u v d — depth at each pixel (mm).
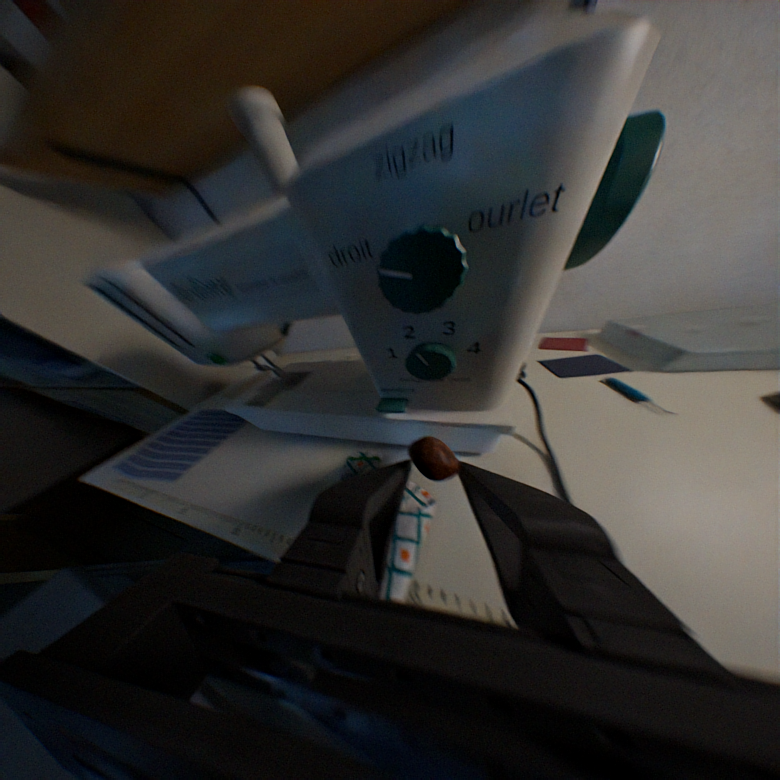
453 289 84
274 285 142
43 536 1009
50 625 201
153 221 453
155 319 181
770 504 144
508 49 51
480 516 84
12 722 153
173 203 413
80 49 171
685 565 128
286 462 269
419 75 240
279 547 182
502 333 111
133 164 307
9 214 296
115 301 174
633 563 133
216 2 161
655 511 153
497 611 126
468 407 176
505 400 173
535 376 324
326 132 291
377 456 238
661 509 153
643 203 282
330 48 211
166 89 215
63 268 338
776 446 174
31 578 719
